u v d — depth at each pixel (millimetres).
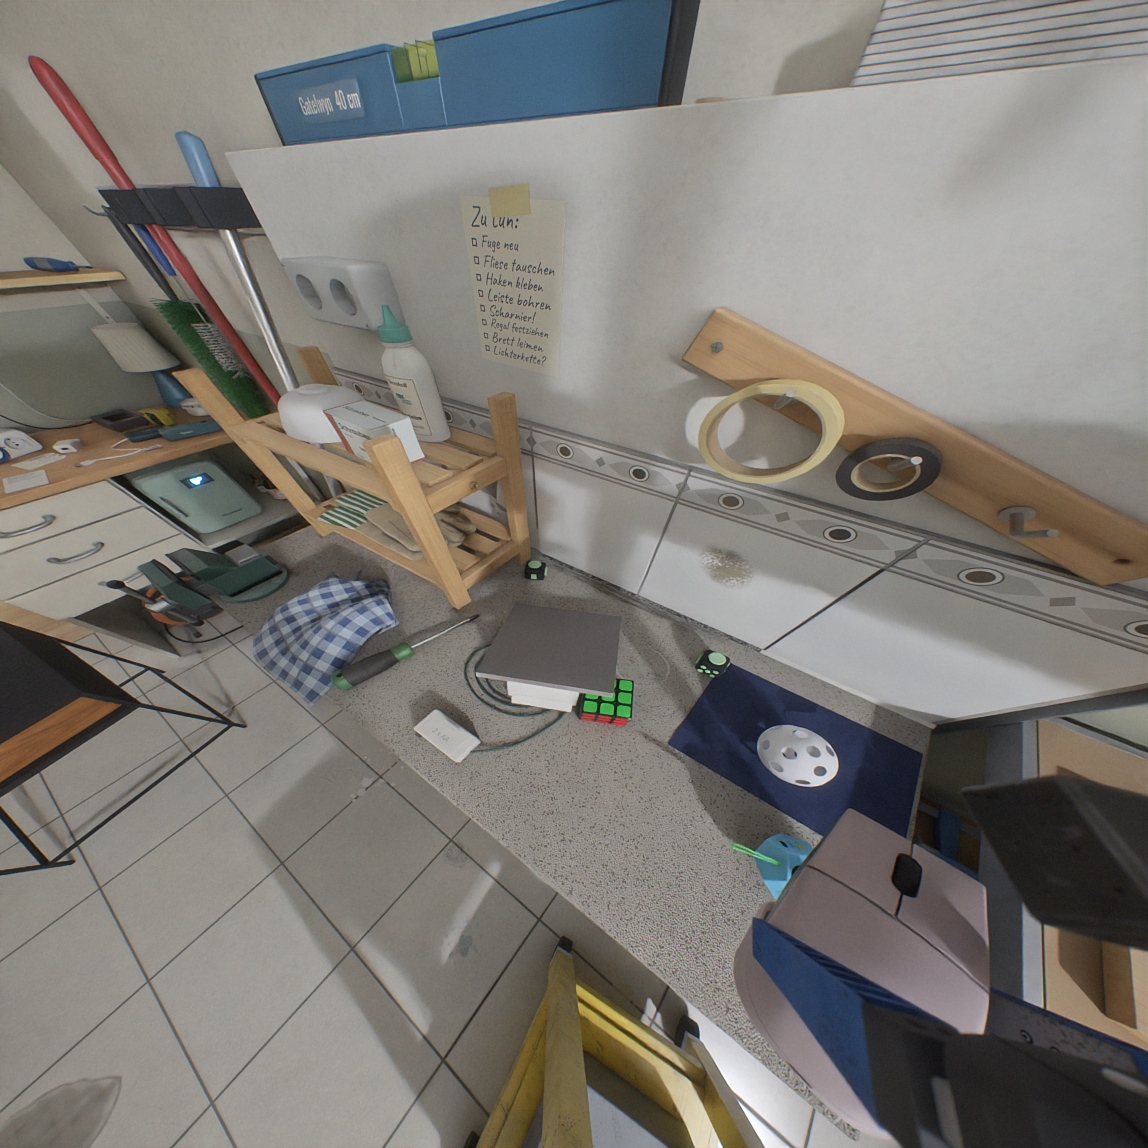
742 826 387
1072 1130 65
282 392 940
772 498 348
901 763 430
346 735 1211
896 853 184
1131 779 364
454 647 542
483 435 516
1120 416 205
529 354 384
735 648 543
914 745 446
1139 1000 252
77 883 944
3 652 869
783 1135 692
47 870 963
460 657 530
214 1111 708
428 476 414
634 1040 650
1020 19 155
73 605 1070
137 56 437
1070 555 252
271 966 843
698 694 492
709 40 219
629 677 509
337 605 556
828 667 488
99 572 1069
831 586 387
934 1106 80
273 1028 779
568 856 368
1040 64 159
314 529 739
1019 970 274
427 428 453
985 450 236
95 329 1037
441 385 497
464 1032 777
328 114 328
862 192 196
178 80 431
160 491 1111
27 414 1067
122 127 539
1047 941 283
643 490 431
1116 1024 254
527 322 358
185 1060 750
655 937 328
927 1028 90
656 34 206
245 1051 758
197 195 460
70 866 969
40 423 1093
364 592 566
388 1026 782
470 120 278
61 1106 710
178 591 519
